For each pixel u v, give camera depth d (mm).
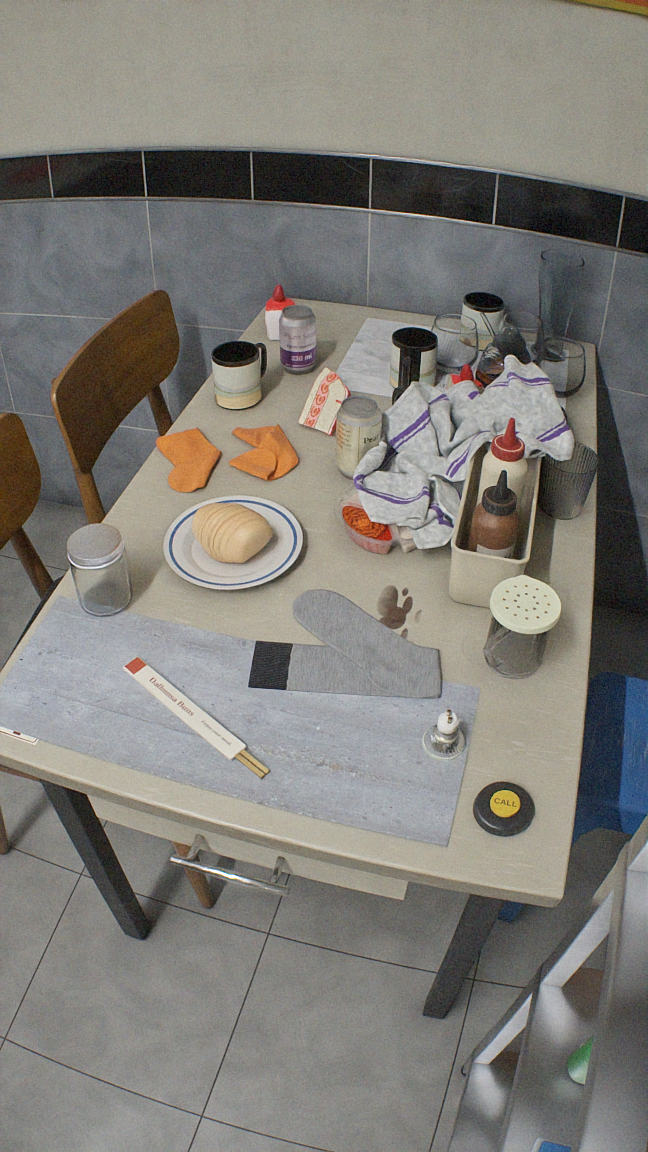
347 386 1433
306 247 1628
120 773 858
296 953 1408
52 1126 1116
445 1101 1179
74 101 1505
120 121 1521
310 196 1544
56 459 2252
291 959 1398
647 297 1481
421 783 850
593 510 1185
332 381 1328
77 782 853
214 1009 1319
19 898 1466
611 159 1319
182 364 1918
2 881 1491
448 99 1334
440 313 1650
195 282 1754
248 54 1361
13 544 1401
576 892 1482
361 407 1170
